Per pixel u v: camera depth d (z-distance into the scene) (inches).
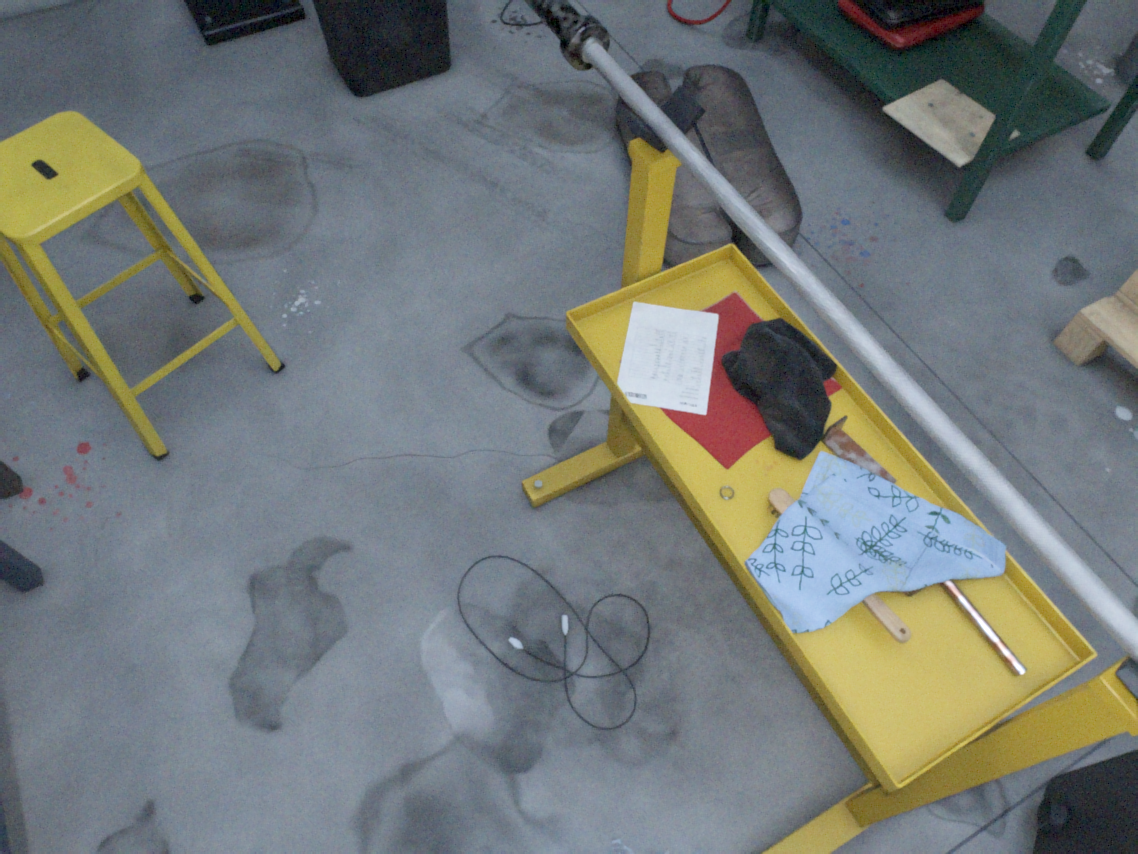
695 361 53.00
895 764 40.06
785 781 62.52
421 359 83.51
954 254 92.40
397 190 96.76
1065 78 97.85
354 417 79.64
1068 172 100.04
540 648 67.73
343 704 65.13
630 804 61.51
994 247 93.07
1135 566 72.38
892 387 36.35
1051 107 94.86
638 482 76.22
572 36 48.79
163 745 63.30
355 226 93.50
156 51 110.62
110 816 60.60
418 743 63.63
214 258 90.57
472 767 62.75
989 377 83.25
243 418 79.41
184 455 77.12
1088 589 31.10
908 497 47.83
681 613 69.52
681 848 59.97
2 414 79.29
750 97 98.98
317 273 89.58
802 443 49.30
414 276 89.54
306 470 76.43
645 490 75.76
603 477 76.45
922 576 44.06
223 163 98.87
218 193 96.08
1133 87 93.60
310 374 82.32
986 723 41.09
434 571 71.24
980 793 62.23
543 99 106.23
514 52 111.58
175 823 60.41
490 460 77.27
